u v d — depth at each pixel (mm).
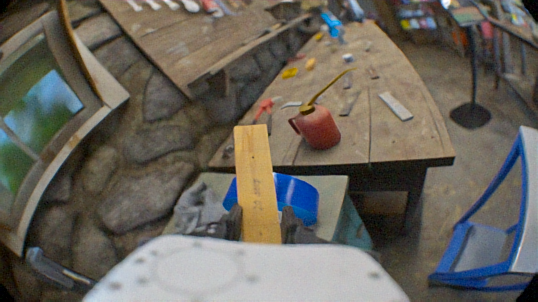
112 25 388
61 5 99
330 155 413
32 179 215
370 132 403
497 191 493
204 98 722
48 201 259
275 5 1045
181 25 597
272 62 1168
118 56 442
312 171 448
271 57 1130
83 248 300
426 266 554
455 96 1144
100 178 416
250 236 131
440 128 283
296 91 786
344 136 433
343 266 53
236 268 51
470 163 754
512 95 596
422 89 385
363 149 373
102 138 434
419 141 299
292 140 533
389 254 747
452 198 722
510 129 562
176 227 492
